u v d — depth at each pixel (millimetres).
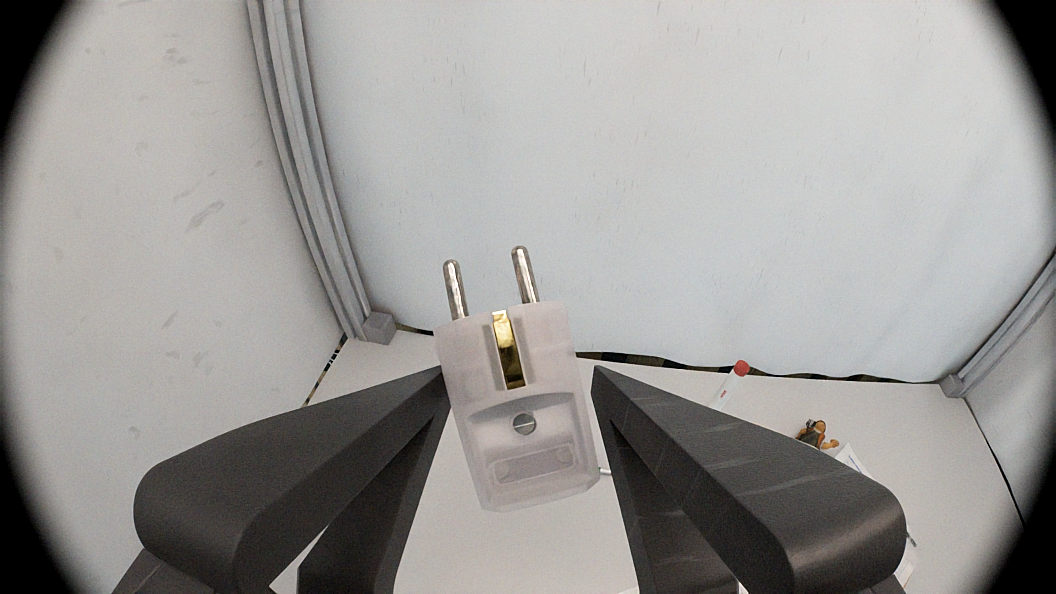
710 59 255
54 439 104
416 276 484
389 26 275
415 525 327
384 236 448
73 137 110
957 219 250
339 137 364
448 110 330
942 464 302
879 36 183
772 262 371
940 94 182
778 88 249
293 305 408
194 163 226
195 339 262
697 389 472
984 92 151
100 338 152
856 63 208
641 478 67
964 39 135
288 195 374
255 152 303
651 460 56
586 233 396
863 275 346
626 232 393
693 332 466
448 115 334
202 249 255
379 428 54
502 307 490
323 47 290
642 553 55
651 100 294
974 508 226
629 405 68
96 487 131
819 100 242
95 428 142
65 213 116
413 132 352
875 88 216
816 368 471
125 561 133
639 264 420
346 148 372
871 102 226
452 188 391
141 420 187
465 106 322
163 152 190
